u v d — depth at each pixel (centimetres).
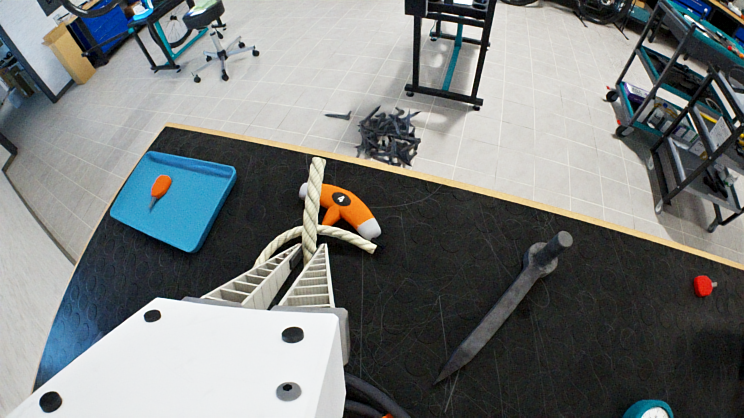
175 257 29.7
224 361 5.8
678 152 114.4
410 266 28.3
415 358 23.9
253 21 252.0
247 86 190.1
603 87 177.9
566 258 27.5
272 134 162.6
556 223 29.6
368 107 169.0
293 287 12.4
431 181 33.1
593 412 19.3
